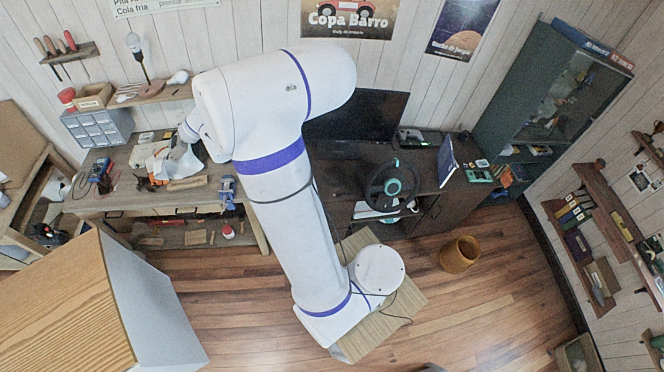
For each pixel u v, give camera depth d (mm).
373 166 1216
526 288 1729
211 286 1477
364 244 1053
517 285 1739
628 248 1019
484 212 2142
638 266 949
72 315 606
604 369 1218
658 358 857
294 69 353
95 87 867
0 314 513
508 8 954
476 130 1610
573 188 1662
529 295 1693
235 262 1602
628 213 1201
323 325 604
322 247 502
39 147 939
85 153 1167
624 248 1043
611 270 1294
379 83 1259
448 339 1461
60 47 655
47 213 1331
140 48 833
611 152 1319
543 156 1668
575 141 1611
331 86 396
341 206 1230
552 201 1754
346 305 604
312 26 954
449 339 1462
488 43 1118
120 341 610
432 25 1019
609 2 889
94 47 737
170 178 1010
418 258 1802
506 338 1478
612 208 1198
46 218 1307
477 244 1650
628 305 1150
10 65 638
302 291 550
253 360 1259
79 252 741
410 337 1455
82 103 811
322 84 383
